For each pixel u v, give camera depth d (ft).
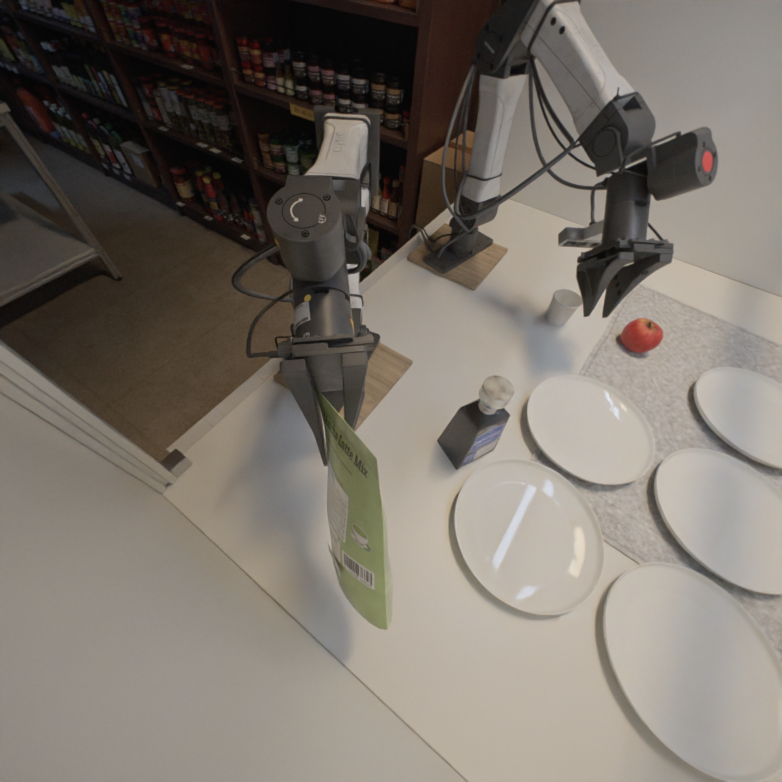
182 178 7.386
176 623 0.515
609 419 2.021
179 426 5.148
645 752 1.272
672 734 1.276
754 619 1.509
